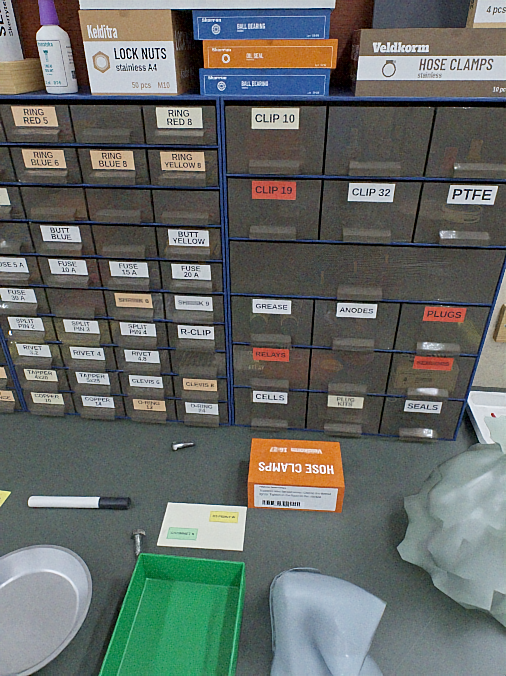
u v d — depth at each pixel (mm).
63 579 573
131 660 509
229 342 734
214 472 734
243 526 652
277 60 544
